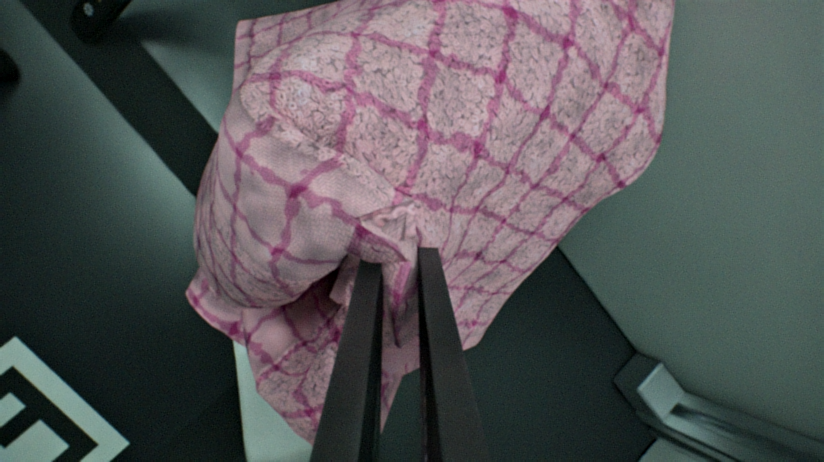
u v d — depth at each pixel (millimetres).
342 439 52
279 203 113
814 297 204
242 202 123
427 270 103
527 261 197
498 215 165
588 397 359
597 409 361
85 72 271
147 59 280
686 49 173
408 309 111
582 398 357
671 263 264
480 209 157
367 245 103
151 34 281
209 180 160
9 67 256
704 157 199
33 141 264
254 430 178
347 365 66
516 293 343
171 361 281
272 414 183
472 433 53
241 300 167
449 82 124
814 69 146
